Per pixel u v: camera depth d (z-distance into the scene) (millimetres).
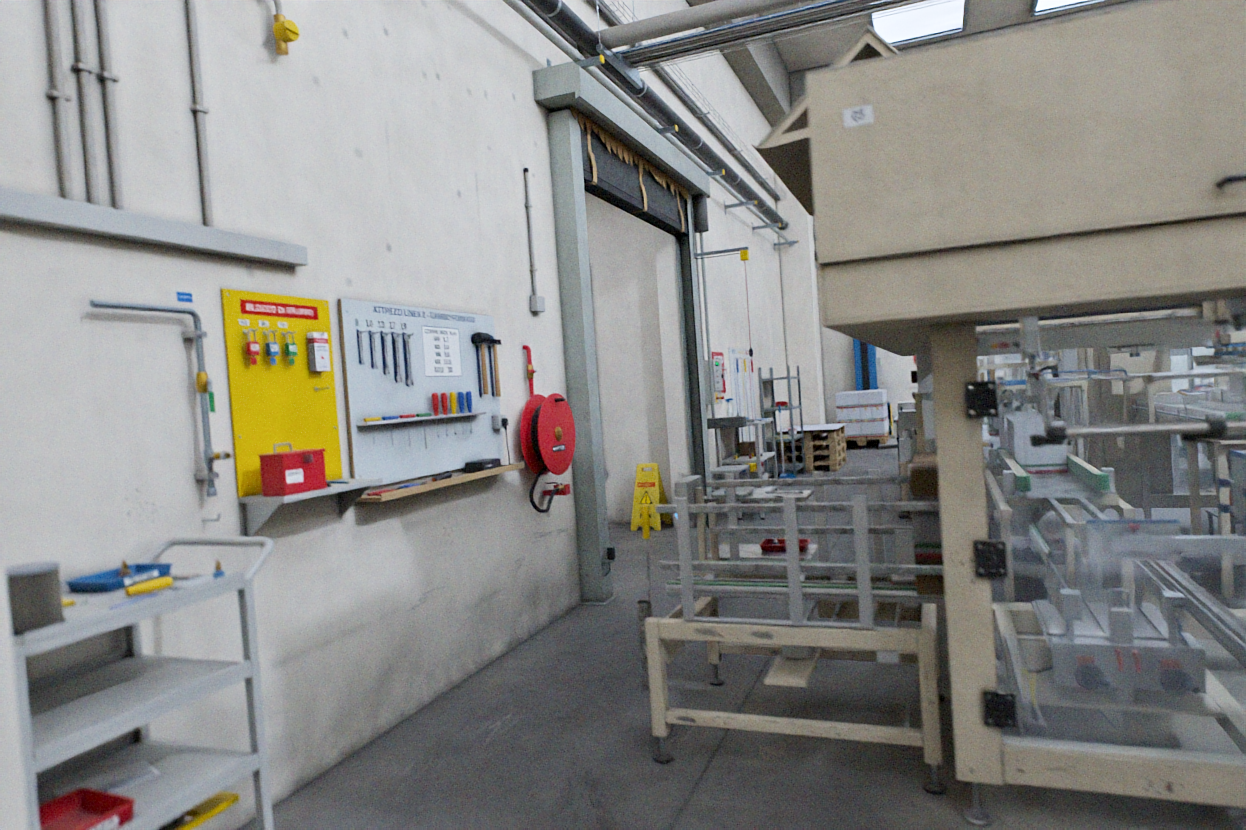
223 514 2570
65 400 2125
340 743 2999
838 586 2697
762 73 10177
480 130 4202
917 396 3138
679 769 2740
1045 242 1812
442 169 3850
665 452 7717
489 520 4068
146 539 2318
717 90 9187
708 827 2368
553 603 4674
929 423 3563
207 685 1929
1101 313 4354
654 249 7657
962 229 1866
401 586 3385
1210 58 1676
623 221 7759
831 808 2425
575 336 4959
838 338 16267
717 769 2721
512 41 4591
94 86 2248
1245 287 1706
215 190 2612
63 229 2137
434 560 3613
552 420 4404
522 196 4598
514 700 3473
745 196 10015
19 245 2039
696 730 3041
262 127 2813
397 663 3333
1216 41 1671
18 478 2006
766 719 2671
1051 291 1812
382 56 3467
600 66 5842
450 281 3860
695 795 2559
